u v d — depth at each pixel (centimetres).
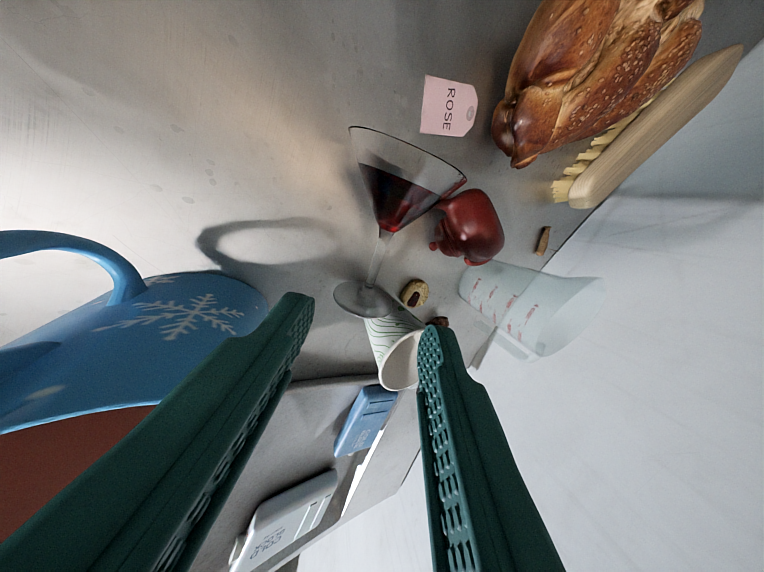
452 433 5.7
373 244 23.9
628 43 20.5
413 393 44.4
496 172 28.1
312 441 34.1
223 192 16.4
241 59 14.6
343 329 27.5
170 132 14.6
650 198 40.1
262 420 6.5
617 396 35.8
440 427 6.8
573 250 44.3
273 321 6.6
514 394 44.5
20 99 13.0
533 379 42.9
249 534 31.7
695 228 36.2
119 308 13.1
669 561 32.0
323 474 37.8
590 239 43.2
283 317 6.8
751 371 30.8
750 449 30.0
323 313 24.9
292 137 16.8
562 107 22.1
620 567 34.0
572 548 36.8
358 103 17.9
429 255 29.1
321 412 32.3
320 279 22.7
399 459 53.3
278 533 33.9
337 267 23.0
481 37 20.6
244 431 5.8
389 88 18.5
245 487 31.0
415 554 54.0
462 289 36.7
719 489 30.6
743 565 29.6
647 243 38.4
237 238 17.9
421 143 21.6
